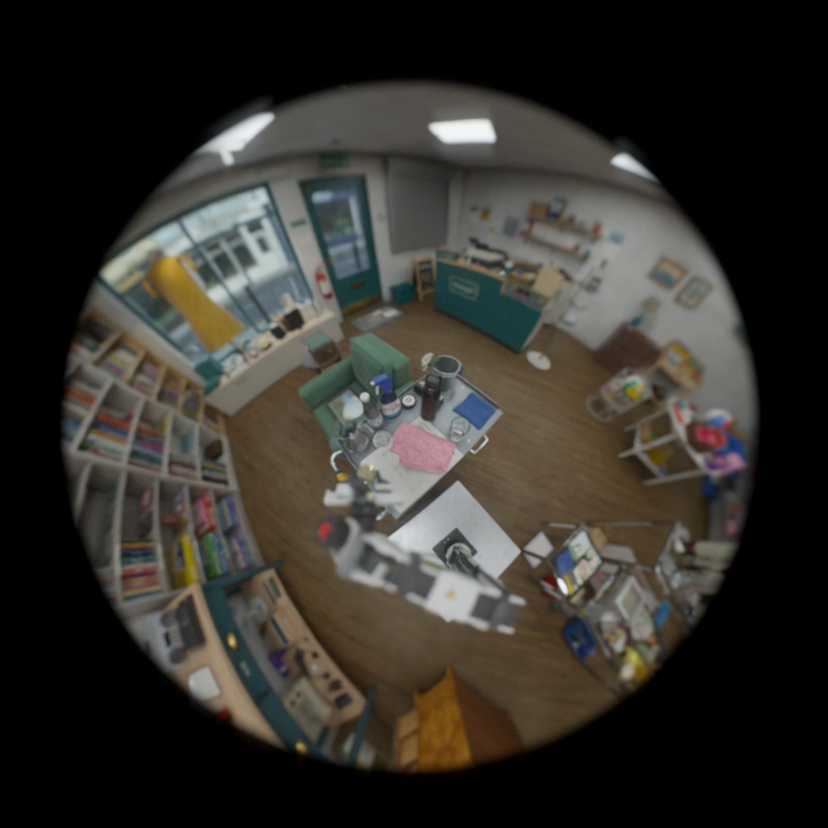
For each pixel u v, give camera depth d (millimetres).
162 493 735
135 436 634
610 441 1509
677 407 816
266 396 2023
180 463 927
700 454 632
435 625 914
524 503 1312
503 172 1356
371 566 222
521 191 1443
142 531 475
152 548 445
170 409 1028
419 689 655
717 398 917
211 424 1591
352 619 941
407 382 1229
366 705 513
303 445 1659
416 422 764
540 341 2370
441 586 214
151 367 960
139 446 634
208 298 1051
